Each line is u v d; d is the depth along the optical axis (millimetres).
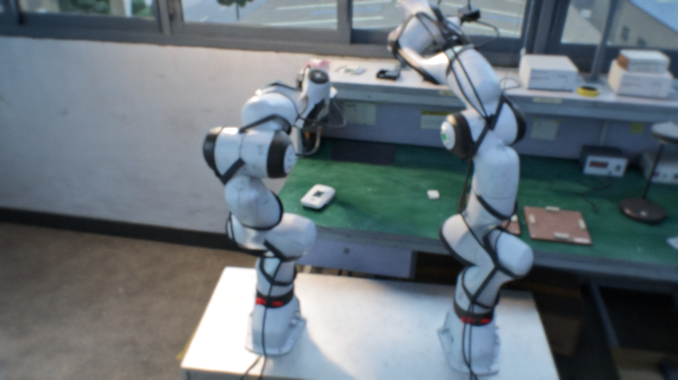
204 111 2572
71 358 2286
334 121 2411
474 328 1489
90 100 2661
